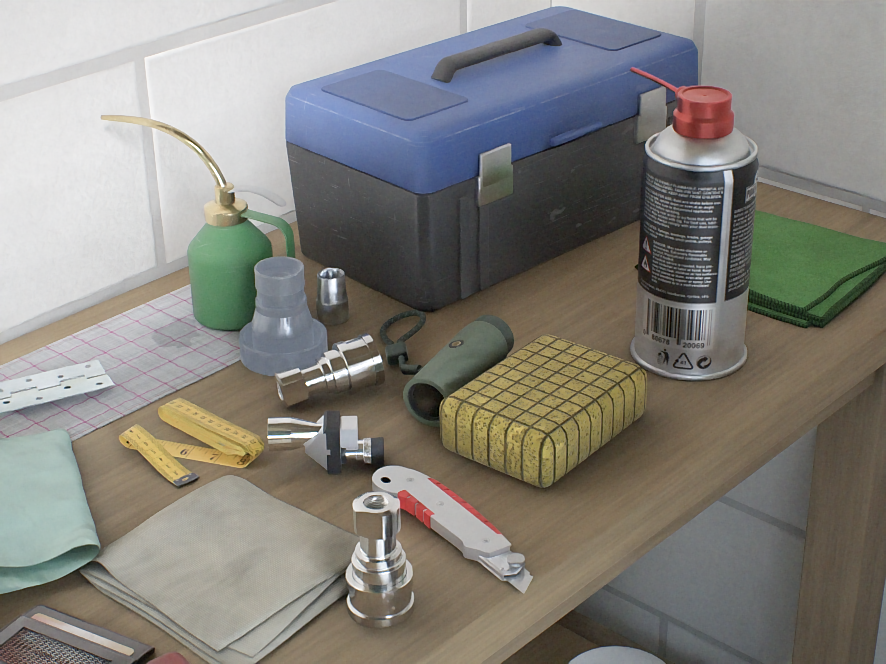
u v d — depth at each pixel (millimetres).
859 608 1731
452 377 1275
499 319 1349
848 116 1655
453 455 1248
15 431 1291
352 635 1051
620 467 1228
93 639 1043
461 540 1124
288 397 1305
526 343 1412
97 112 1441
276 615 1062
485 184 1442
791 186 1739
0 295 1423
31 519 1155
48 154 1415
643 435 1269
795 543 1921
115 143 1467
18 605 1087
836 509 1689
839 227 1623
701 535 2026
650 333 1349
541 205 1521
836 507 1688
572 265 1554
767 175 1756
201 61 1513
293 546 1132
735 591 2020
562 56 1569
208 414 1284
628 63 1551
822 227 1601
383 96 1467
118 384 1357
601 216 1597
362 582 1049
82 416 1310
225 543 1138
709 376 1344
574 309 1470
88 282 1494
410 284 1464
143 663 1030
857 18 1607
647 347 1358
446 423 1233
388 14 1685
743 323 1351
